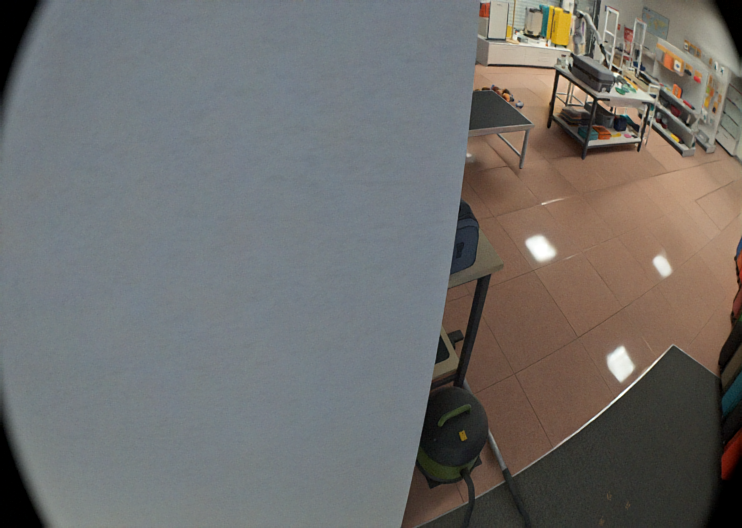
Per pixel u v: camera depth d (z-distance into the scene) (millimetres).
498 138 4077
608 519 1411
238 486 752
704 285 2513
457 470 1522
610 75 3353
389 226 487
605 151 4127
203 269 420
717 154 5008
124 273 376
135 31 249
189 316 449
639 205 3340
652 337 2186
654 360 2051
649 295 2467
